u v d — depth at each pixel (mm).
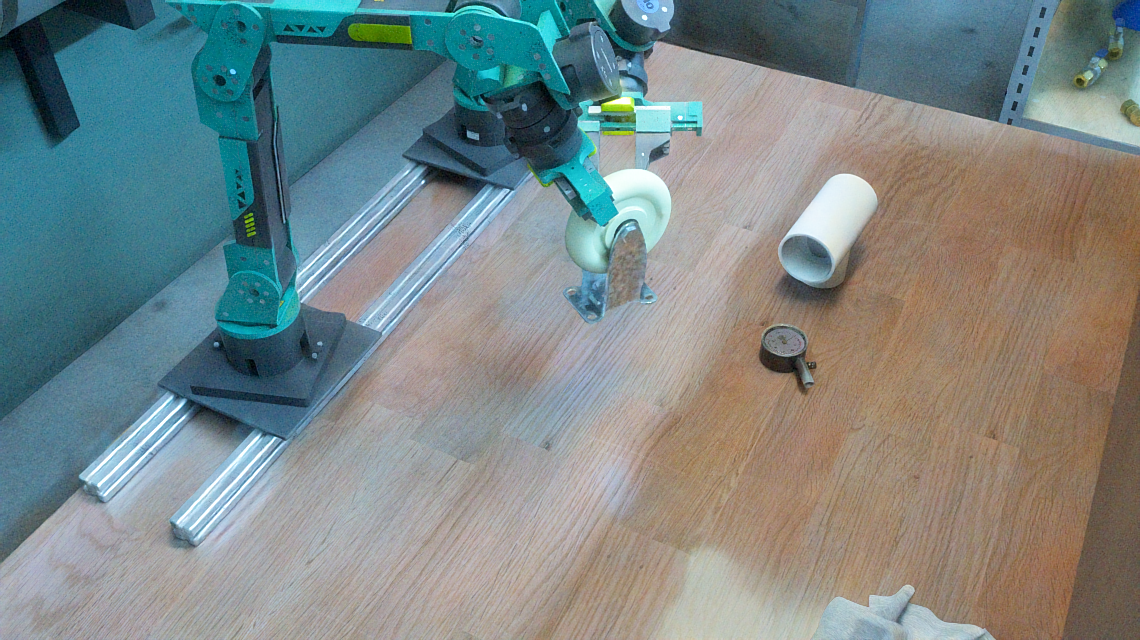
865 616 1031
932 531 1146
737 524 1158
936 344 1345
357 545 1148
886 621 1026
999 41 3306
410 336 1374
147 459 1232
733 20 3167
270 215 1115
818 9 3003
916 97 3093
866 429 1249
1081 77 2125
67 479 2164
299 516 1177
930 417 1260
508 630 1073
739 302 1406
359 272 1464
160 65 2339
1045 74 2185
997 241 1483
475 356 1346
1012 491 1182
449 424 1267
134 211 2412
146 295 2530
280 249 1179
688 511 1171
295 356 1261
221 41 970
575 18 1249
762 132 1682
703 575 1113
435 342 1365
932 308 1391
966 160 1619
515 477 1209
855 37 2996
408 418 1275
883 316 1382
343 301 1423
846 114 1713
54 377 2367
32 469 2184
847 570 1114
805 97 1750
